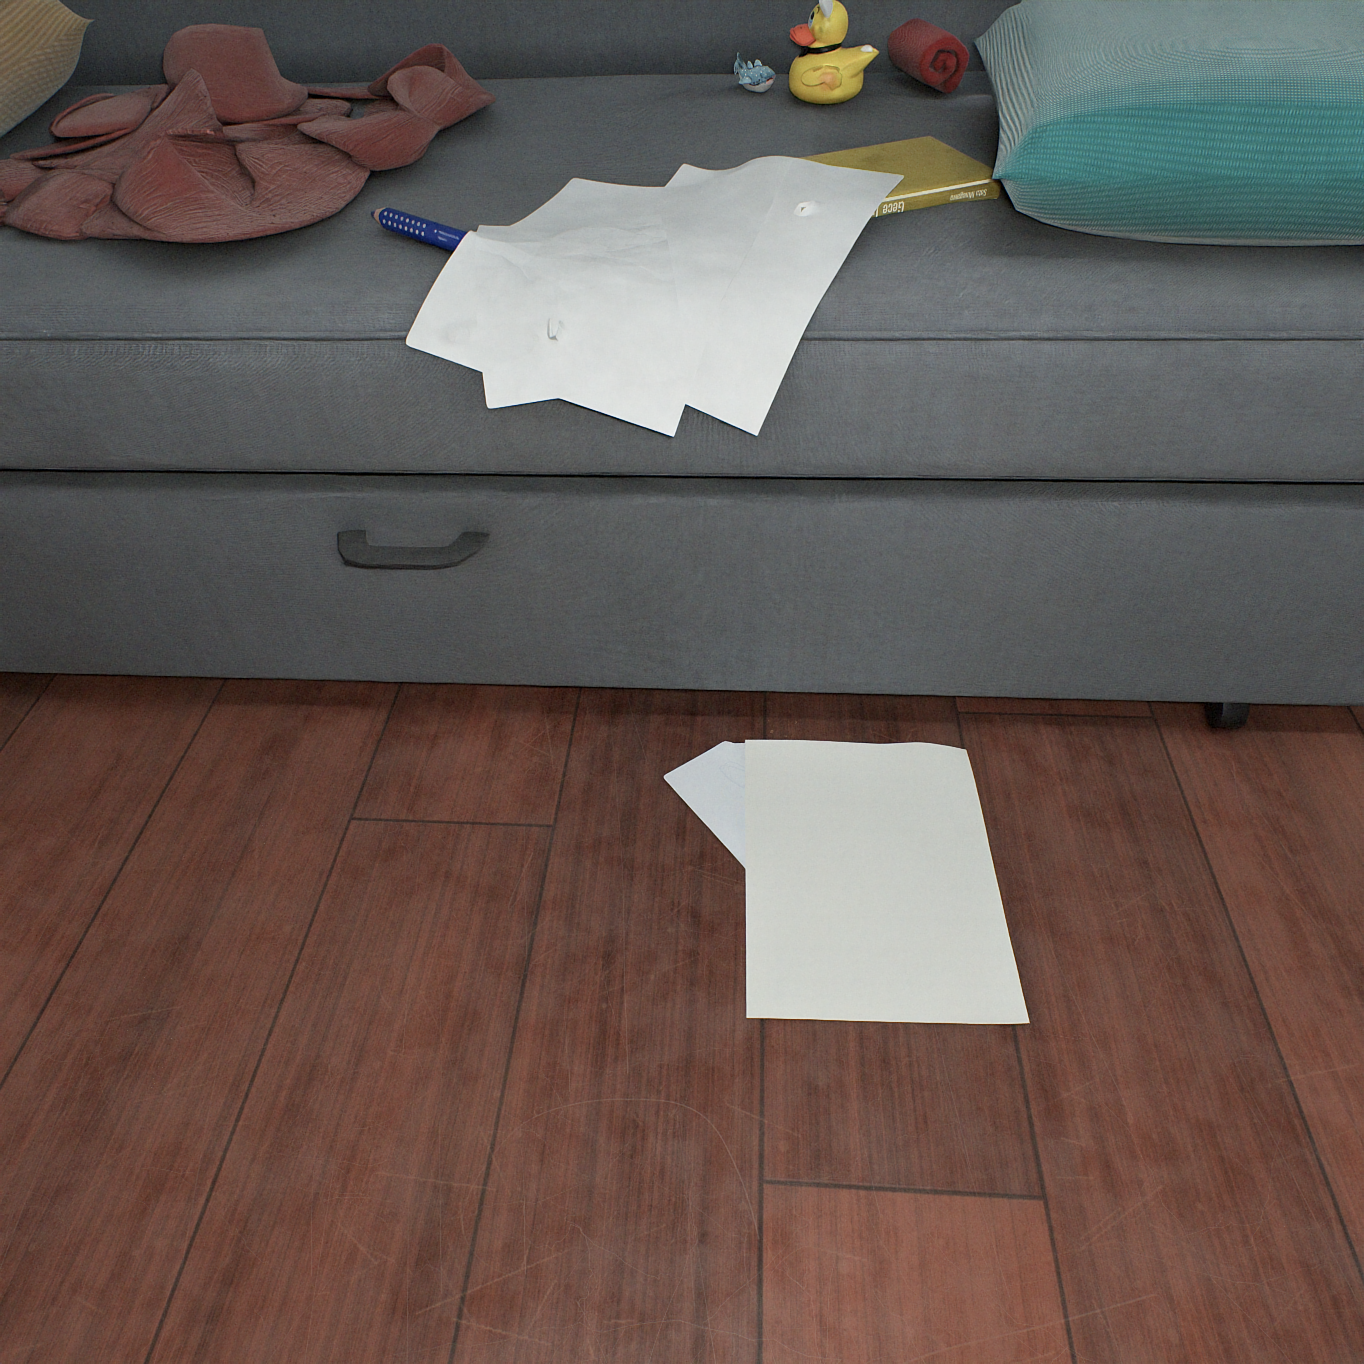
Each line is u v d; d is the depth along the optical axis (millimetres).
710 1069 740
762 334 706
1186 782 917
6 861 897
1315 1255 640
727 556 842
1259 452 733
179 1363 618
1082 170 686
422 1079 742
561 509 819
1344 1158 681
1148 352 689
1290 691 908
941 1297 630
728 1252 652
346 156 900
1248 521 782
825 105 1029
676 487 811
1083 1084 723
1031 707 990
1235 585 827
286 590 904
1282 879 840
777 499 800
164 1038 771
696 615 892
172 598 920
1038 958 795
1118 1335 613
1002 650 896
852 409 730
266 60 997
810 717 990
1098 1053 739
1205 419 717
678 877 861
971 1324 619
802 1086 728
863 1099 720
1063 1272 638
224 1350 622
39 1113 733
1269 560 807
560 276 734
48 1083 749
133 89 1174
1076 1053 739
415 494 822
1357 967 781
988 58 901
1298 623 851
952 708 993
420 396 747
